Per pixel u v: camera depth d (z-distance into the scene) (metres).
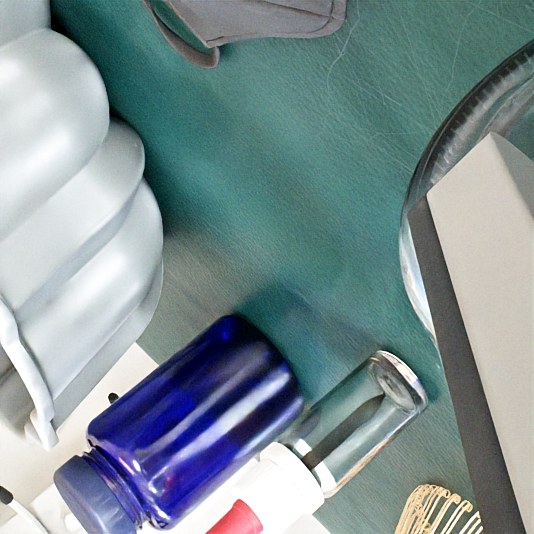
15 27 0.445
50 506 0.957
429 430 0.430
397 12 0.299
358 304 0.416
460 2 0.277
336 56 0.335
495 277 0.055
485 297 0.055
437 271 0.061
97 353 0.501
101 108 0.455
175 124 0.458
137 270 0.474
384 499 0.508
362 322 0.422
